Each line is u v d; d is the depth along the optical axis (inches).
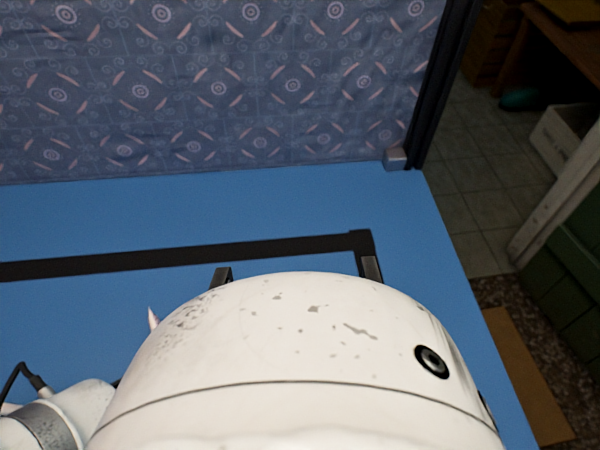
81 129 21.84
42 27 17.62
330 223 23.52
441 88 21.89
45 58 18.66
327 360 2.55
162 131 22.65
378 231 23.33
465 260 61.51
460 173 72.52
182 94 21.02
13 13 17.06
